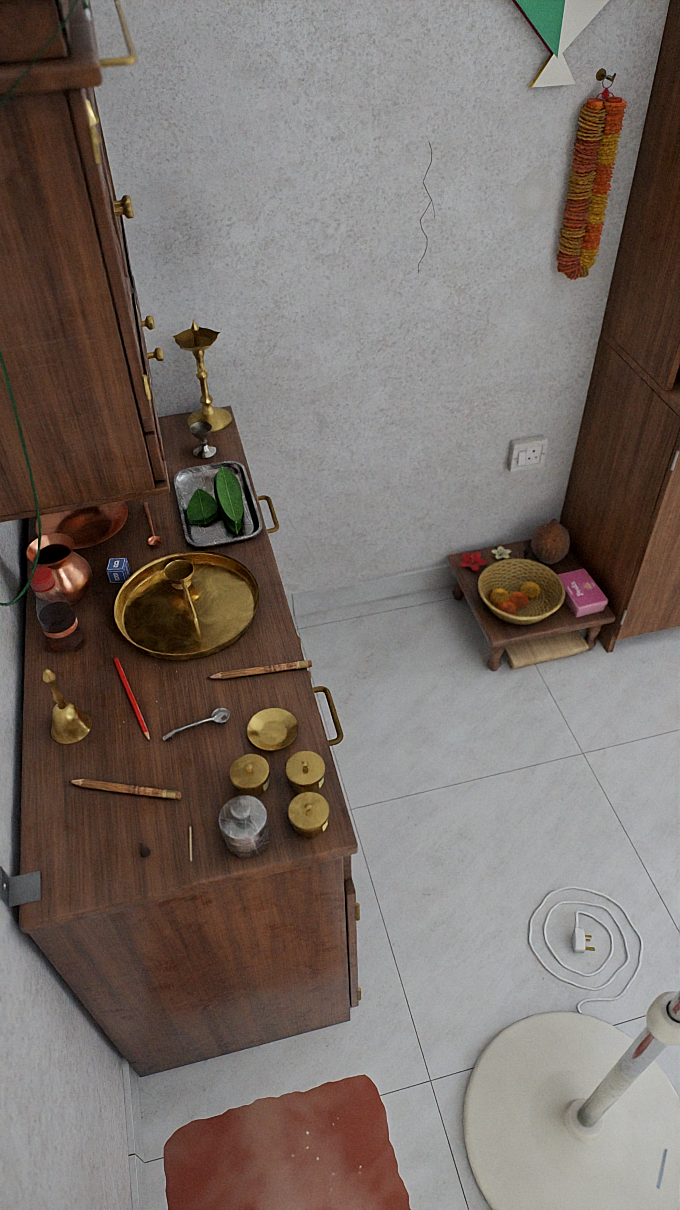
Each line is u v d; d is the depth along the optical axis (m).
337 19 1.370
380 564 2.326
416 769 2.003
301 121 1.470
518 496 2.273
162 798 1.121
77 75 0.776
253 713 1.218
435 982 1.649
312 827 1.050
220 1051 1.541
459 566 2.286
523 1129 1.421
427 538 2.300
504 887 1.787
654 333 1.737
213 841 1.075
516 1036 1.543
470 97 1.511
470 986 1.642
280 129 1.471
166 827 1.090
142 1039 1.396
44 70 0.768
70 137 0.829
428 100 1.497
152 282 1.608
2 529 1.395
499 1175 1.385
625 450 1.947
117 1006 1.269
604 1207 1.341
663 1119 1.434
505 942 1.703
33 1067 0.991
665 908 1.744
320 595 2.336
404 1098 1.504
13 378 0.994
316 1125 1.475
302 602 2.338
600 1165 1.371
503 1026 1.588
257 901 1.129
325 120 1.479
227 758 1.165
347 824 1.088
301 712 1.218
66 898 1.023
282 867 1.056
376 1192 1.401
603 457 2.056
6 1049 0.912
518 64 1.491
